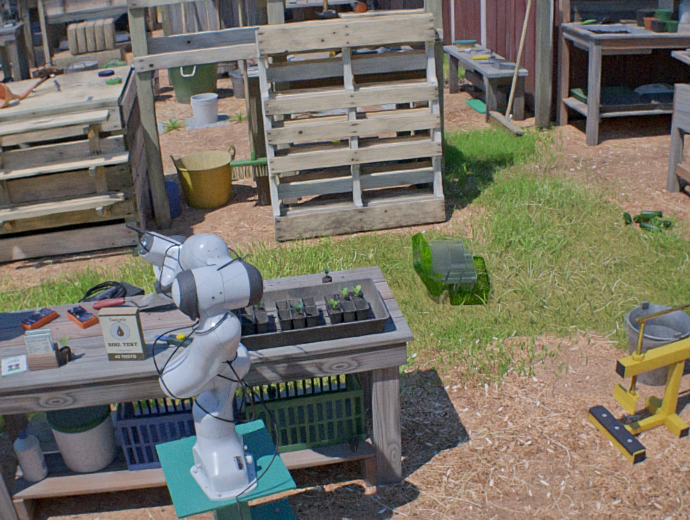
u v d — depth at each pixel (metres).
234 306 1.876
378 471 2.732
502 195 5.100
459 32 8.488
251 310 2.597
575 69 6.489
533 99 6.762
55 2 10.247
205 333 1.866
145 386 2.400
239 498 2.123
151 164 4.767
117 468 2.663
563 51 6.285
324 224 4.683
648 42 5.776
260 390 2.943
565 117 6.534
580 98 6.337
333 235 4.586
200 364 1.964
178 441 2.361
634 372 2.740
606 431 2.900
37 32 12.256
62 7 10.298
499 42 7.391
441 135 5.035
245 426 2.421
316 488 2.760
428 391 3.242
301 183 4.700
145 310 2.718
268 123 4.482
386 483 2.763
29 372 2.378
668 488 2.611
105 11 10.447
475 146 5.890
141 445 2.610
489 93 6.584
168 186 5.090
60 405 2.374
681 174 4.977
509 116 6.358
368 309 2.540
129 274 4.334
